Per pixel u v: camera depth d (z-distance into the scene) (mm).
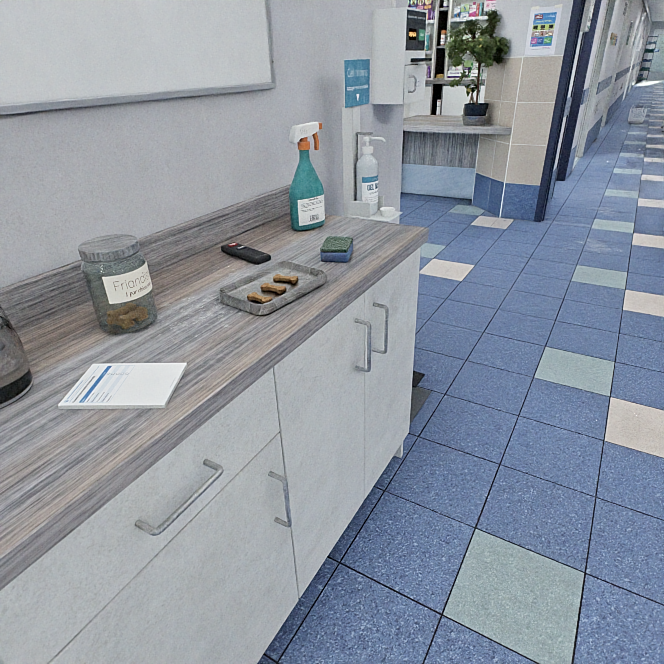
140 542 650
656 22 22676
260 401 826
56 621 559
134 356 774
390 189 2172
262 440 860
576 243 3679
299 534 1090
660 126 9247
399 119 2086
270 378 836
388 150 2062
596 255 3447
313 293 965
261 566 967
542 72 3692
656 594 1282
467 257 3494
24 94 798
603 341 2416
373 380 1273
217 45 1123
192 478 715
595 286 2989
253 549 923
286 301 915
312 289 971
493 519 1506
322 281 989
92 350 795
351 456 1260
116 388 687
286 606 1119
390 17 1673
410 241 1223
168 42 1009
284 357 823
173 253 1130
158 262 1098
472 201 4729
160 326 862
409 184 5169
